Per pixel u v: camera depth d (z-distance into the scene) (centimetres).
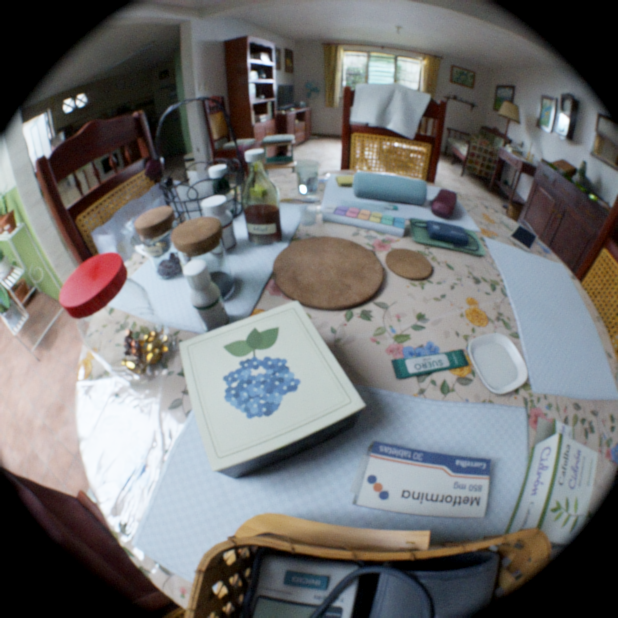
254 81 232.0
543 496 13.9
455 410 27.8
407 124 81.4
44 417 82.2
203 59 173.2
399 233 54.4
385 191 64.0
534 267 49.7
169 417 27.3
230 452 19.1
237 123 265.5
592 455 14.4
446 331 36.9
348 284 42.3
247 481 22.8
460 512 16.9
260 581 12.4
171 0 81.2
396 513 20.0
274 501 21.4
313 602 10.8
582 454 15.2
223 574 10.3
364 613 11.4
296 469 24.0
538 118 183.4
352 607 10.3
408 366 32.3
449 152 439.7
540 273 48.1
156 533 16.7
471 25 120.8
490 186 300.3
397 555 9.6
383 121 83.6
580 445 16.1
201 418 21.0
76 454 74.7
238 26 187.6
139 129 57.1
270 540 10.6
